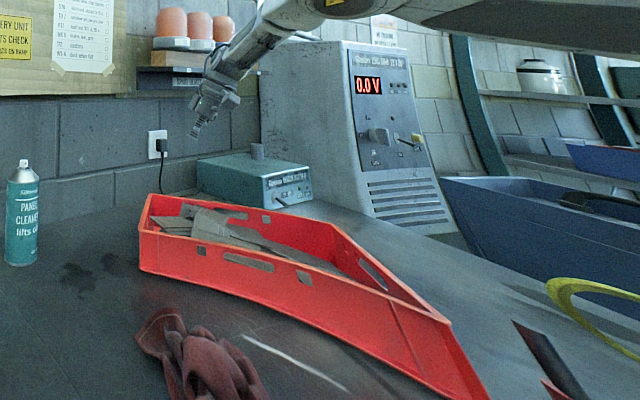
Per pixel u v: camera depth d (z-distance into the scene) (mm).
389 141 1329
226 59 744
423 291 827
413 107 1557
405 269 889
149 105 1176
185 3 1310
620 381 782
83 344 537
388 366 620
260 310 645
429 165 1542
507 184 1959
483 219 1699
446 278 903
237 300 659
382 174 1375
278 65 1481
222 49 782
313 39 1520
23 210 734
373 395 569
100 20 1052
